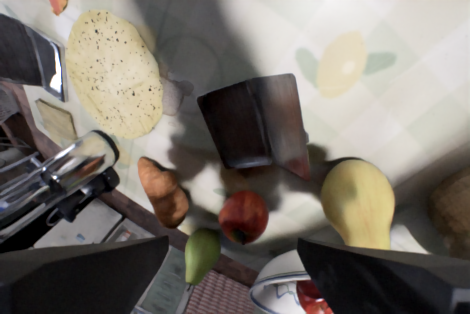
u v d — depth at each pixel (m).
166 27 0.147
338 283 0.066
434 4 0.092
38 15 0.166
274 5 0.119
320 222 0.239
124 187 0.327
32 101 0.264
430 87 0.117
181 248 2.312
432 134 0.135
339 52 0.125
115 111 0.219
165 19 0.143
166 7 0.136
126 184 0.318
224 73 0.160
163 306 1.774
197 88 0.175
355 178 0.141
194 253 0.281
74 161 0.200
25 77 0.207
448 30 0.096
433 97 0.119
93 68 0.188
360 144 0.163
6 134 2.099
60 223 1.694
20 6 0.166
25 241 3.380
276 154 0.181
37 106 0.258
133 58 0.170
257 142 0.191
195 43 0.150
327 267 0.074
